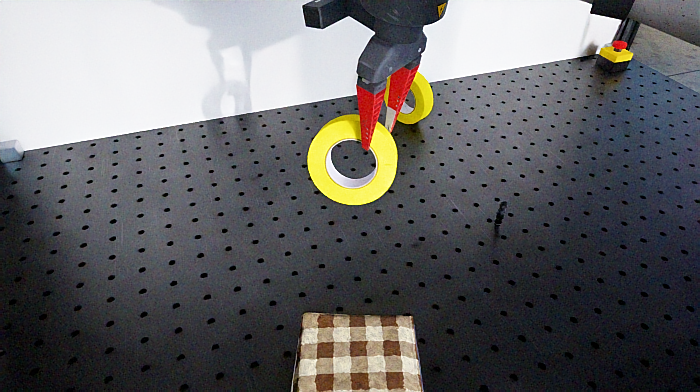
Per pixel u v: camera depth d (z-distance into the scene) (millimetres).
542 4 1339
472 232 902
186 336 720
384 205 958
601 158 1096
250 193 980
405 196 981
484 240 887
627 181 1032
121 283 795
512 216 948
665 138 1166
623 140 1156
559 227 917
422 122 1205
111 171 1029
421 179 1025
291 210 942
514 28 1358
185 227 900
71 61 996
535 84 1376
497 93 1330
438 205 961
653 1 254
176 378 668
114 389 654
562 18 1398
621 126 1206
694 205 974
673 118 1241
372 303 772
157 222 909
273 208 945
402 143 1131
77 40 974
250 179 1015
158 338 716
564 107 1276
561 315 760
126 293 780
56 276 804
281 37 1126
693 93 1350
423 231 902
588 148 1127
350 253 856
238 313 753
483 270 830
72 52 985
